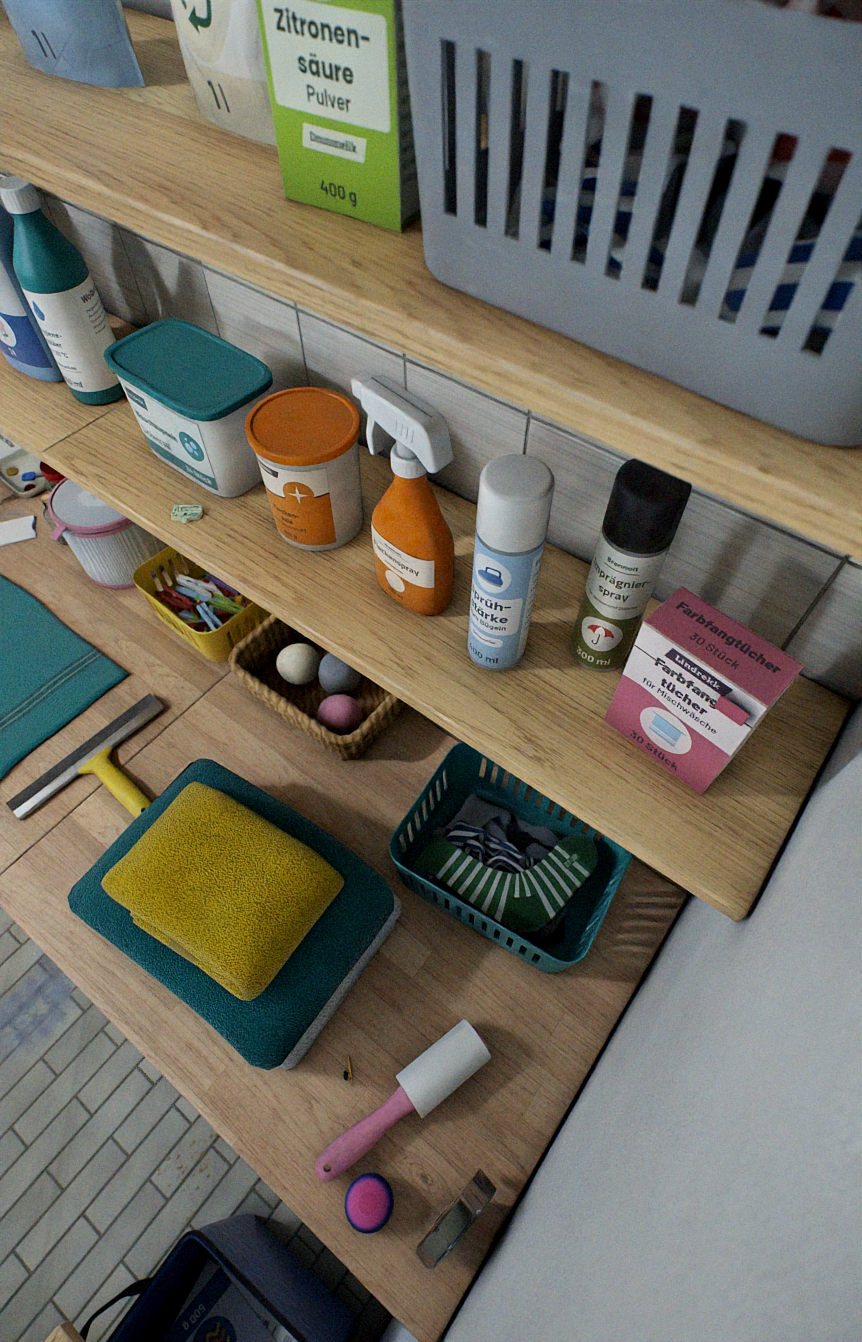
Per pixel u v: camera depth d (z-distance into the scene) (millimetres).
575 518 724
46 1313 1382
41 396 901
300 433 667
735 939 553
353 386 569
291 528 732
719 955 572
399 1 324
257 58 428
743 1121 320
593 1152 575
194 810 819
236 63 434
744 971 471
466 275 355
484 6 264
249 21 415
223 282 818
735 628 518
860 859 385
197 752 1067
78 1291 1401
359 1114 809
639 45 241
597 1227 437
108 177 439
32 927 921
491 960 904
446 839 939
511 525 515
